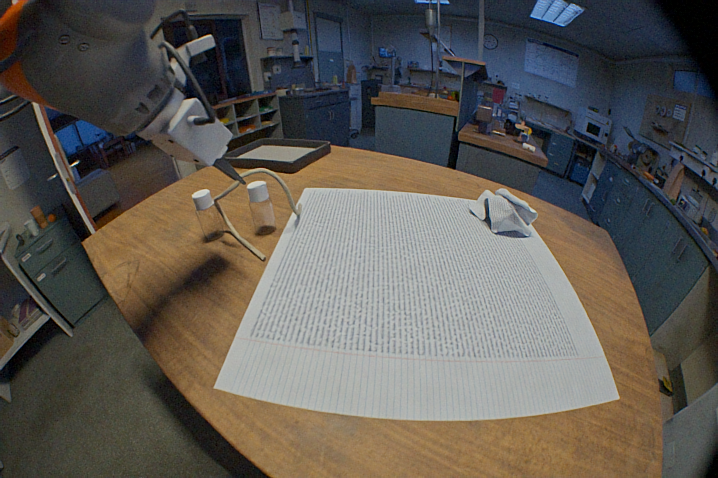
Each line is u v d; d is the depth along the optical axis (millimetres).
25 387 982
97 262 441
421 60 3515
